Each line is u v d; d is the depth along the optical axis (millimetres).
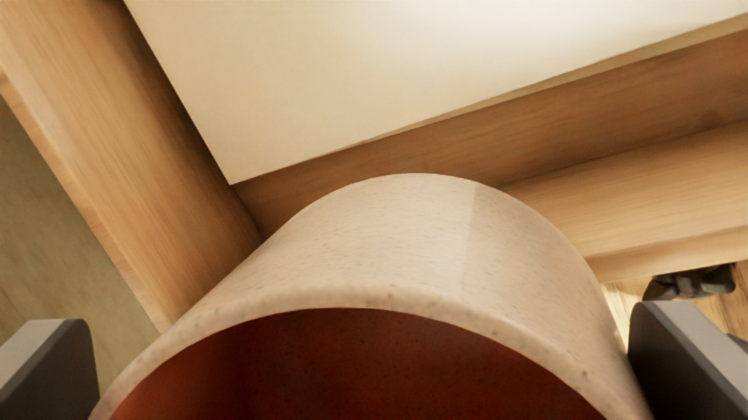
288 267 94
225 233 273
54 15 235
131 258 239
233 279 102
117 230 237
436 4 198
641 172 192
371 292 83
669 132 202
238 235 278
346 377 173
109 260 349
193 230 262
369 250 96
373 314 168
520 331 82
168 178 258
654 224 165
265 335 171
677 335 95
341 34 215
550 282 105
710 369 86
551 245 128
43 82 228
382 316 168
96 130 239
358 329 170
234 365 162
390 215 115
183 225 259
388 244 99
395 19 206
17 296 311
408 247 98
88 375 108
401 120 221
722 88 191
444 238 104
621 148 210
